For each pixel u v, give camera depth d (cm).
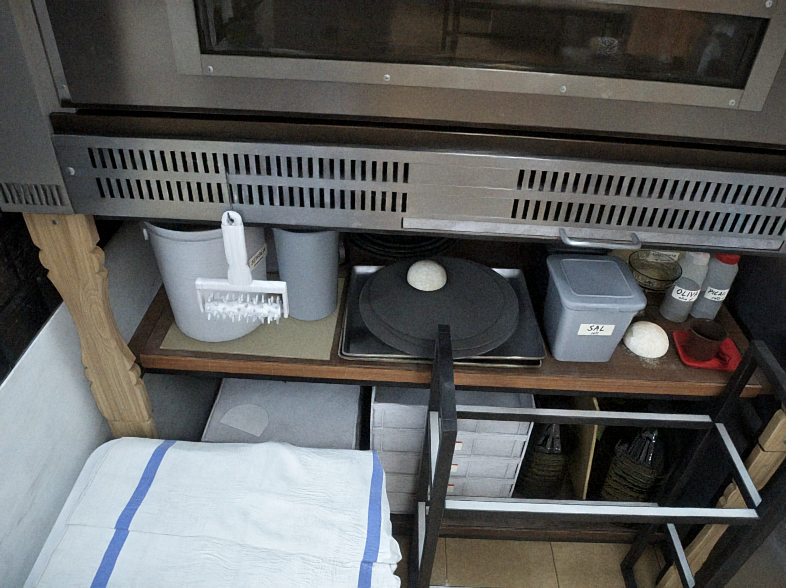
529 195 82.5
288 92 76.4
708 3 67.8
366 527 104.3
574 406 167.0
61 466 109.9
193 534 100.2
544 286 145.6
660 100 75.3
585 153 79.8
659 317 144.9
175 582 93.6
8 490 93.6
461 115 77.8
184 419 179.6
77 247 93.3
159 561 96.1
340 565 97.7
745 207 82.7
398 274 146.6
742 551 117.2
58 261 95.1
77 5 70.0
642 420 128.9
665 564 165.4
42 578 92.5
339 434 152.6
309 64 73.7
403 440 146.5
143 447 114.7
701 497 168.1
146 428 121.8
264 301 95.2
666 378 127.6
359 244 163.6
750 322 149.9
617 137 80.4
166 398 163.8
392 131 78.6
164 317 135.6
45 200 84.9
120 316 132.7
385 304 137.1
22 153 80.3
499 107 77.0
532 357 125.4
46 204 85.4
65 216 89.7
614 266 128.2
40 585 91.5
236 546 99.4
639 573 172.6
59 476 109.3
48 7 70.1
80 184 83.0
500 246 167.5
